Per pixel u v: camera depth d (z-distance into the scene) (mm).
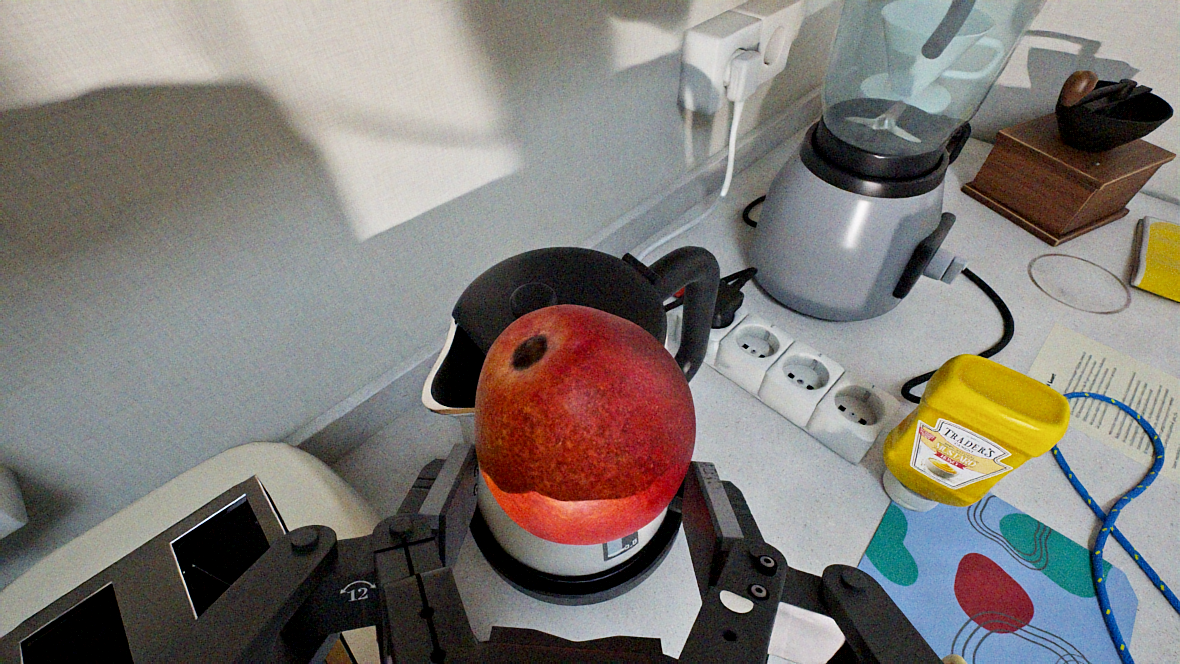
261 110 294
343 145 337
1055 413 313
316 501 246
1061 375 503
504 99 408
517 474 130
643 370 134
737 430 475
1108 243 625
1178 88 620
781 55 595
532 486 128
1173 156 590
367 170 358
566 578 371
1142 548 397
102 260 278
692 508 150
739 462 454
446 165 401
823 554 402
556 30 408
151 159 270
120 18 236
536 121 443
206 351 344
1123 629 361
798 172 496
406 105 353
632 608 381
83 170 254
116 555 232
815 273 511
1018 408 316
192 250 306
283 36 283
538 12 388
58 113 238
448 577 97
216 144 287
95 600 223
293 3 279
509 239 495
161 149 271
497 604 386
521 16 380
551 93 438
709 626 91
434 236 429
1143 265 574
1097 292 573
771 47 596
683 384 146
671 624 373
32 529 324
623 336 139
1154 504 419
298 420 428
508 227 486
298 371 403
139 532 238
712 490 142
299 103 306
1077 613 368
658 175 622
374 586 111
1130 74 642
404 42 330
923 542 403
